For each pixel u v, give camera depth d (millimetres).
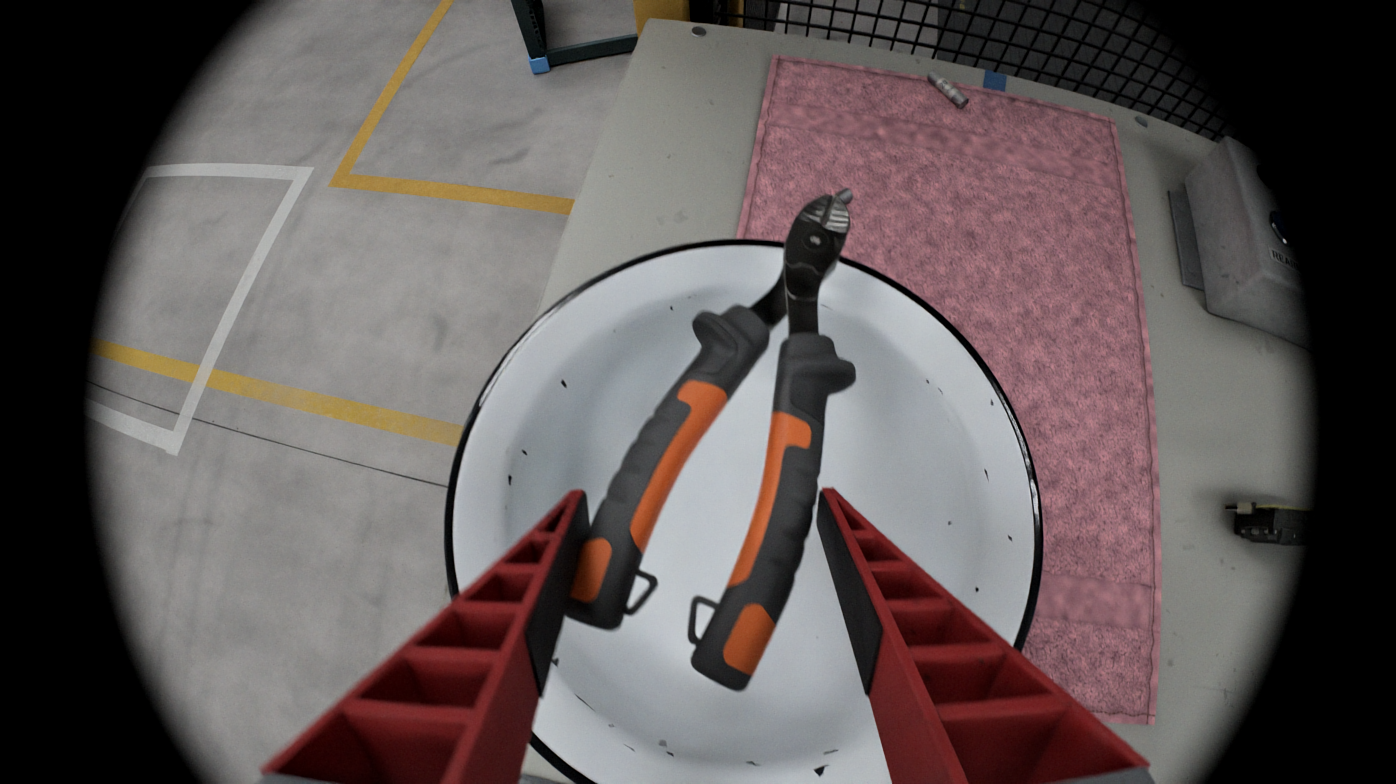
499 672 105
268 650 1045
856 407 318
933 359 267
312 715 1006
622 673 273
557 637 142
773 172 382
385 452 1169
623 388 320
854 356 303
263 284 1317
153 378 1249
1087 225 364
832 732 236
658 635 290
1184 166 386
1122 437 317
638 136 400
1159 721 270
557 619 143
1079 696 274
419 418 1189
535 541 153
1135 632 283
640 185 386
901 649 111
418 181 1392
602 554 165
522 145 1415
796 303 203
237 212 1398
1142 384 327
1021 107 397
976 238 362
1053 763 97
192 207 1420
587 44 1456
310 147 1456
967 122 392
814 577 297
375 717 94
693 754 227
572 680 239
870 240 363
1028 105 398
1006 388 328
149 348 1278
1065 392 327
